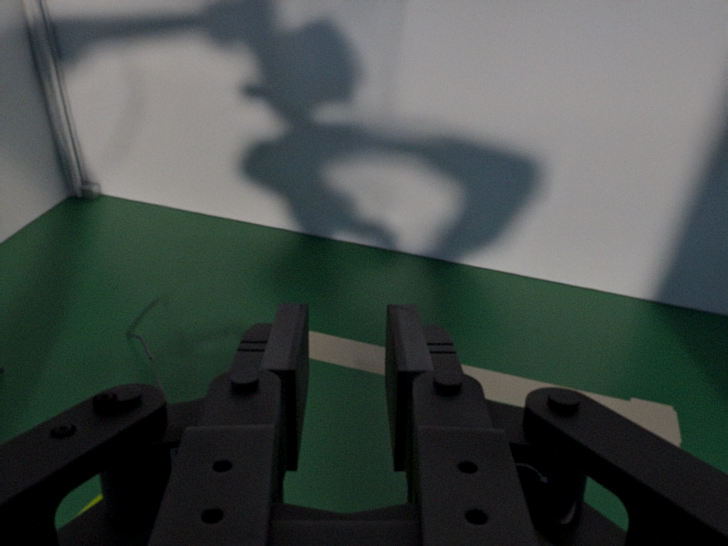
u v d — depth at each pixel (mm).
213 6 683
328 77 693
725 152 622
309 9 657
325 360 626
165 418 101
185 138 789
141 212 844
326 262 768
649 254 704
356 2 640
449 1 615
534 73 630
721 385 624
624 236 701
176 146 799
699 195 652
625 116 629
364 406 578
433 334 140
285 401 112
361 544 73
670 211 670
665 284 719
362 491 503
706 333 691
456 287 738
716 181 640
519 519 69
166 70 743
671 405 598
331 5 648
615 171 663
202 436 82
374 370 617
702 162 633
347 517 78
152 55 737
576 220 706
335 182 765
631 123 631
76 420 94
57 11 738
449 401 102
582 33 598
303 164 763
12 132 750
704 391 616
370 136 718
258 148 768
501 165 694
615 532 102
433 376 110
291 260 767
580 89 627
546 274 755
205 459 78
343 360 627
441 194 734
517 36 615
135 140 812
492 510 70
